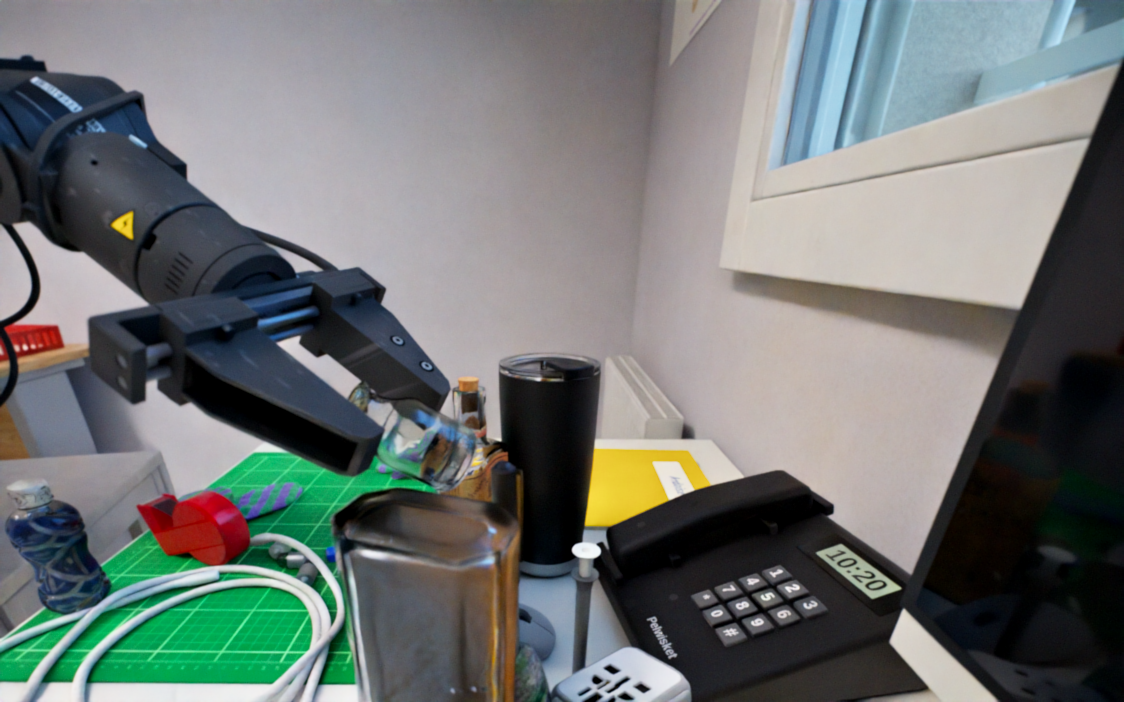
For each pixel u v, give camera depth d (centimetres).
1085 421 15.6
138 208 21.9
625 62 129.2
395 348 26.4
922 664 22.4
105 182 21.9
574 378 39.3
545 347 160.7
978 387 35.5
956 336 37.4
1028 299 17.6
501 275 151.5
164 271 22.1
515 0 124.0
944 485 38.4
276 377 20.9
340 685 36.8
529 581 48.2
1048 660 16.7
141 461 68.8
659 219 125.2
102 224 22.1
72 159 22.0
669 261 115.8
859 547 40.2
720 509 43.2
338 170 139.9
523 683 27.5
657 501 62.0
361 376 27.1
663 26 122.5
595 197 142.4
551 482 43.3
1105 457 15.1
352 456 21.8
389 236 147.0
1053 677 16.5
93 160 22.1
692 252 99.2
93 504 57.5
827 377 53.6
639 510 59.8
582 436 42.3
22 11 125.5
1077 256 15.9
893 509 43.7
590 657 39.4
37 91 22.6
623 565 44.0
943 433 38.5
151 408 170.3
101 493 60.0
